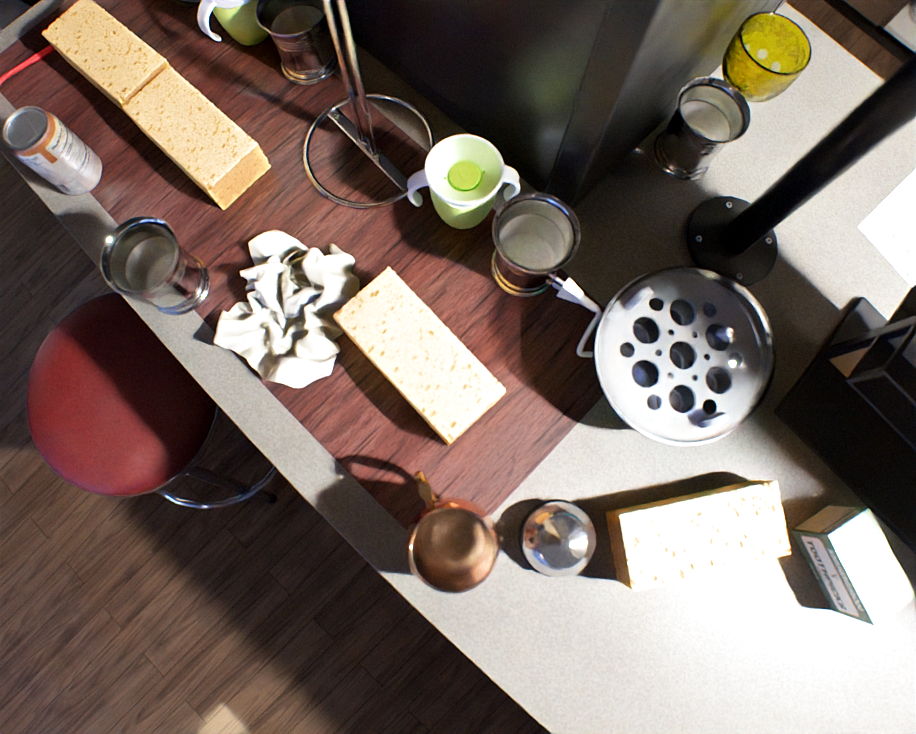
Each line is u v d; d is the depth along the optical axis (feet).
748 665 2.049
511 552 2.122
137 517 4.996
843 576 1.912
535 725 4.728
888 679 2.041
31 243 5.474
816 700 2.025
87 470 3.025
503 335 2.272
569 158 1.952
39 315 5.333
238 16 2.268
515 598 2.091
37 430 3.070
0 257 5.442
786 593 2.102
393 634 4.861
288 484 5.086
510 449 2.191
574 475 2.179
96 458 3.024
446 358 2.063
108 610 4.831
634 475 2.182
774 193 1.897
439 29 1.896
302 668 4.786
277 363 2.173
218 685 4.736
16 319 5.321
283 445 2.181
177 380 3.120
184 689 4.720
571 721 2.006
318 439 2.185
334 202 2.365
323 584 4.929
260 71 2.484
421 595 2.087
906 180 2.449
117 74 2.272
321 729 4.688
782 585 2.108
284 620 4.862
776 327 2.302
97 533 4.958
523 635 2.065
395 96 2.434
